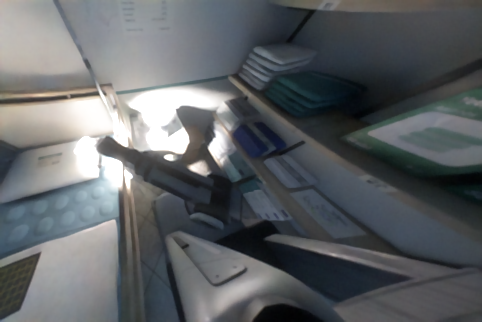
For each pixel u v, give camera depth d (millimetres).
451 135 477
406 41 610
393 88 632
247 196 1153
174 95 1065
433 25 581
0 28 606
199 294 86
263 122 1103
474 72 549
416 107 608
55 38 643
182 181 377
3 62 687
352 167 552
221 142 1280
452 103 469
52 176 770
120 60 764
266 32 860
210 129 1452
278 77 803
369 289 273
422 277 224
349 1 519
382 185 515
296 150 929
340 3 533
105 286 588
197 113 1329
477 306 191
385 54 638
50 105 825
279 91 754
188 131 1391
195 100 1170
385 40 637
